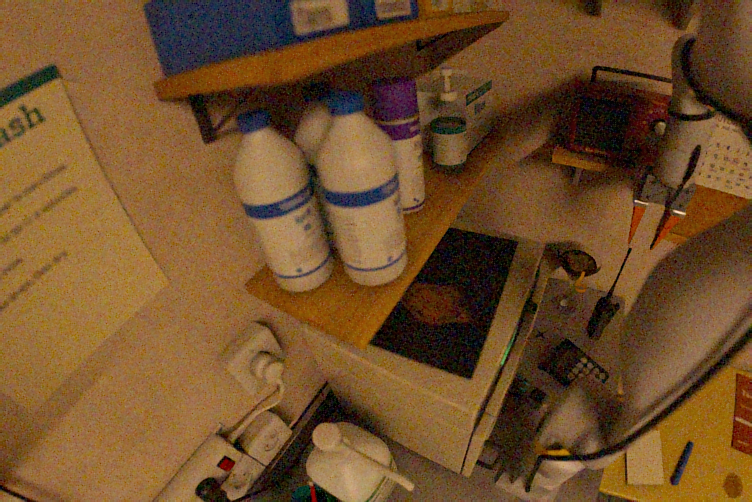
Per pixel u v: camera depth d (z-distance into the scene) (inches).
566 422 12.87
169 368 13.92
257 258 17.76
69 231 8.90
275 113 16.19
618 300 32.14
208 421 16.62
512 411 25.36
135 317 12.01
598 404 12.48
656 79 17.91
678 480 20.51
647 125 19.24
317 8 7.79
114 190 10.23
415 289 19.87
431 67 29.56
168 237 12.80
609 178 26.83
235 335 17.47
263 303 18.94
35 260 7.90
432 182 23.12
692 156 13.57
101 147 9.36
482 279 19.78
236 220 15.91
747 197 19.10
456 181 22.87
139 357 12.40
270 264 15.39
